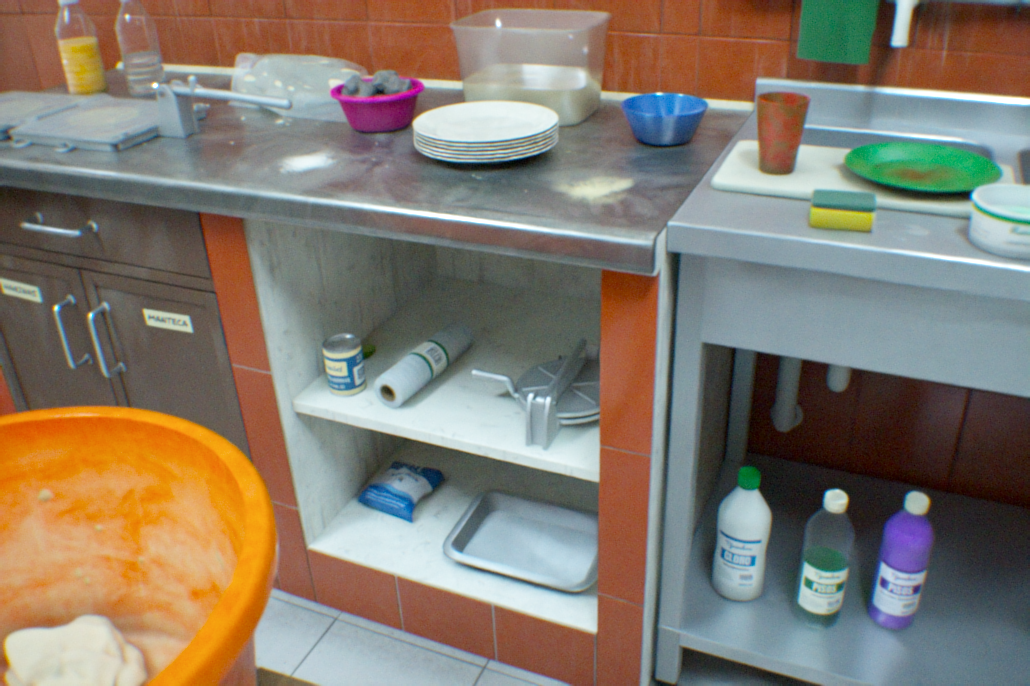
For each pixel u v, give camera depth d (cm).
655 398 128.7
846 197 114.1
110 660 110.1
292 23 195.1
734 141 147.6
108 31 216.7
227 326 156.6
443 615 169.2
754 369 184.6
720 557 155.8
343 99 153.6
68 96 185.3
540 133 141.8
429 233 124.9
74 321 175.0
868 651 146.8
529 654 164.6
